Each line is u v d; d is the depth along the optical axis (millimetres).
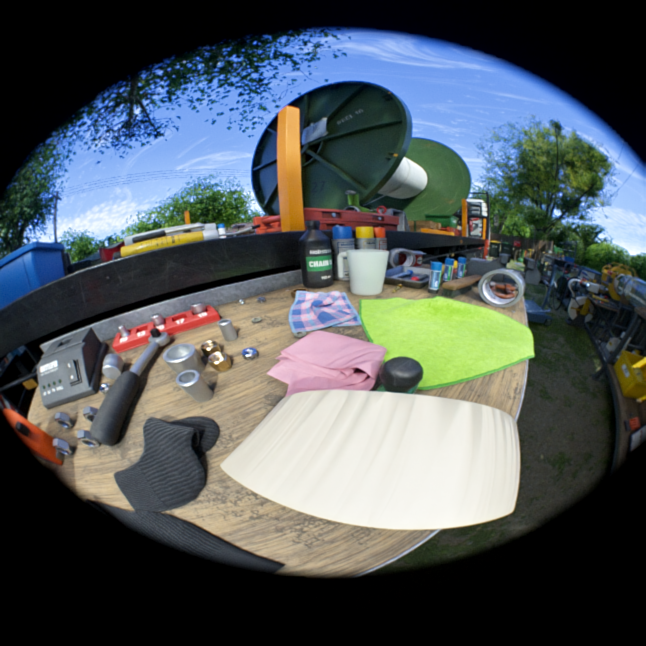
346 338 242
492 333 254
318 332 263
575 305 1235
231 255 425
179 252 339
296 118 348
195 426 117
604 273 863
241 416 142
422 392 167
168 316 352
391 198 3073
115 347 209
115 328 264
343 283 570
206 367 212
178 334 293
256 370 212
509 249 6747
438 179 2330
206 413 139
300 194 510
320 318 336
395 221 996
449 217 1701
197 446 95
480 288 379
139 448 71
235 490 61
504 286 441
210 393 161
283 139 388
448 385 170
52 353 96
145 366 196
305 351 224
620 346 369
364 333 292
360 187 1284
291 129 368
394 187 2288
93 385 117
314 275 508
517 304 361
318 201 1694
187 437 90
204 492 50
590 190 1860
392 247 878
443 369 194
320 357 212
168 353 186
